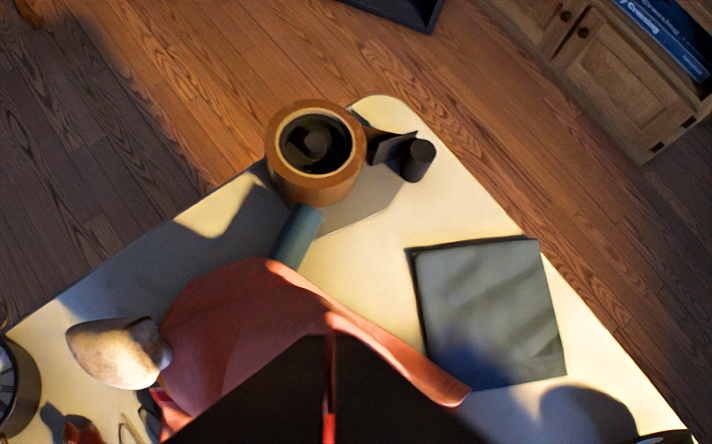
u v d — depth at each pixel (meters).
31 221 1.212
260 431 0.062
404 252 0.525
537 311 0.515
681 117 1.288
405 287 0.511
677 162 1.569
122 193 1.275
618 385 0.500
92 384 0.435
